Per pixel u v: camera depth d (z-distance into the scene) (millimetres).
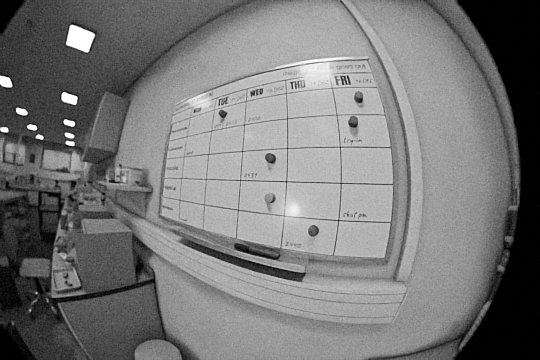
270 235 413
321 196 356
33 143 2384
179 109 711
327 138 360
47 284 594
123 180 691
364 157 307
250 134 481
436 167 191
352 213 311
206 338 497
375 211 280
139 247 837
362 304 216
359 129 316
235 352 412
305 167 385
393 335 150
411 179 225
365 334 210
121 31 679
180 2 571
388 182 268
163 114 819
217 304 488
